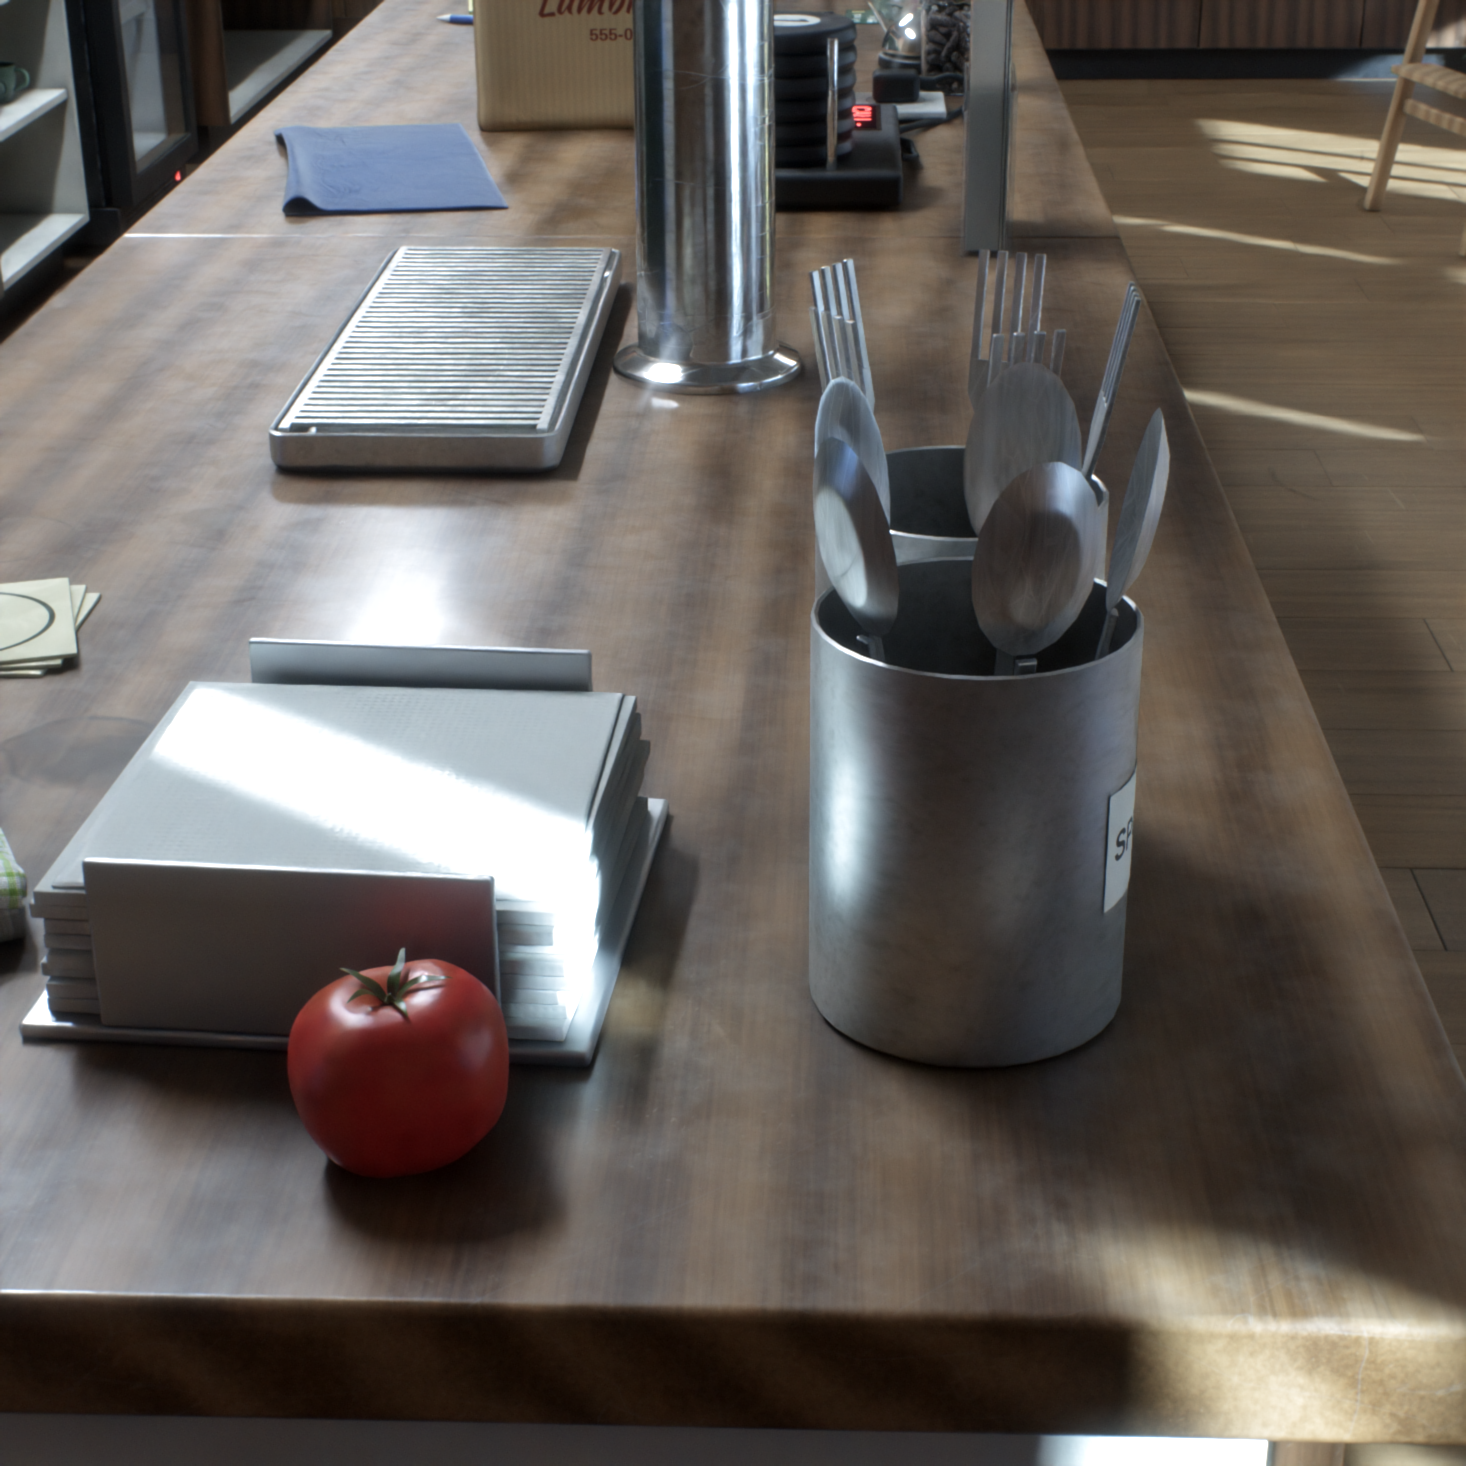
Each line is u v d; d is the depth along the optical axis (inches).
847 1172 28.67
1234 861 35.54
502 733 34.82
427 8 107.83
